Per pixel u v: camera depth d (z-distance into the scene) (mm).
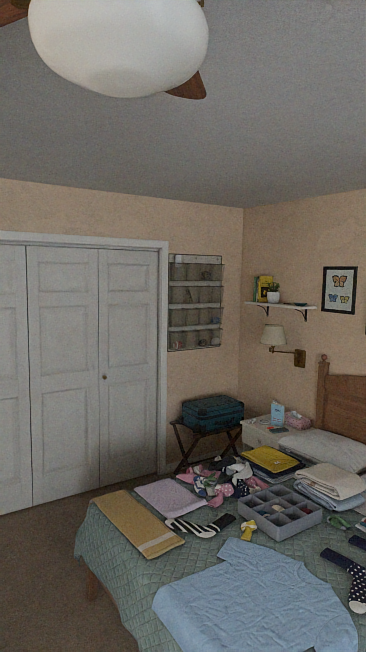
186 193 3354
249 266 4073
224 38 1118
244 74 1319
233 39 1122
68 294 3298
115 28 515
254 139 1962
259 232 3937
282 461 2790
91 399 3501
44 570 2643
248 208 4042
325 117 1670
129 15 504
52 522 3145
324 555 1914
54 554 2793
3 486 3188
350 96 1468
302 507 2252
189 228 3786
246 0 960
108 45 536
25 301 3128
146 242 3554
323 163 2368
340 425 3230
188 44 560
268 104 1551
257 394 4075
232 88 1421
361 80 1346
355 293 3132
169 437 3918
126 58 553
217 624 1542
